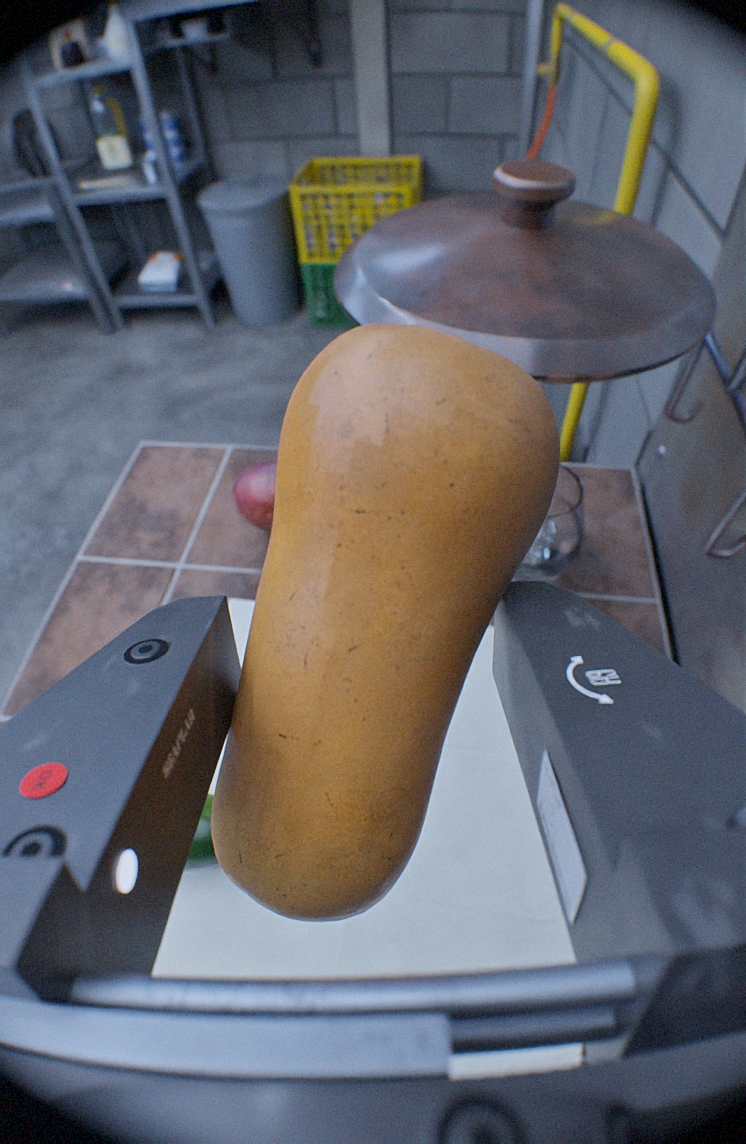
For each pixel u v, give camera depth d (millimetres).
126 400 1951
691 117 454
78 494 1676
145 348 2153
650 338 236
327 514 98
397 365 92
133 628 112
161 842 81
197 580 500
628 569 490
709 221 439
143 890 73
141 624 113
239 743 113
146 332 2228
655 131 557
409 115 1809
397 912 339
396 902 342
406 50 1640
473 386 92
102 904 62
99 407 1935
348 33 1609
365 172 1957
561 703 86
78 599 491
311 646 102
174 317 2288
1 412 1959
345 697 102
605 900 62
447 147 1883
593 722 82
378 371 93
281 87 1764
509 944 325
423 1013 52
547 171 248
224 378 2000
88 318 2337
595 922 65
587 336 232
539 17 1263
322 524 99
